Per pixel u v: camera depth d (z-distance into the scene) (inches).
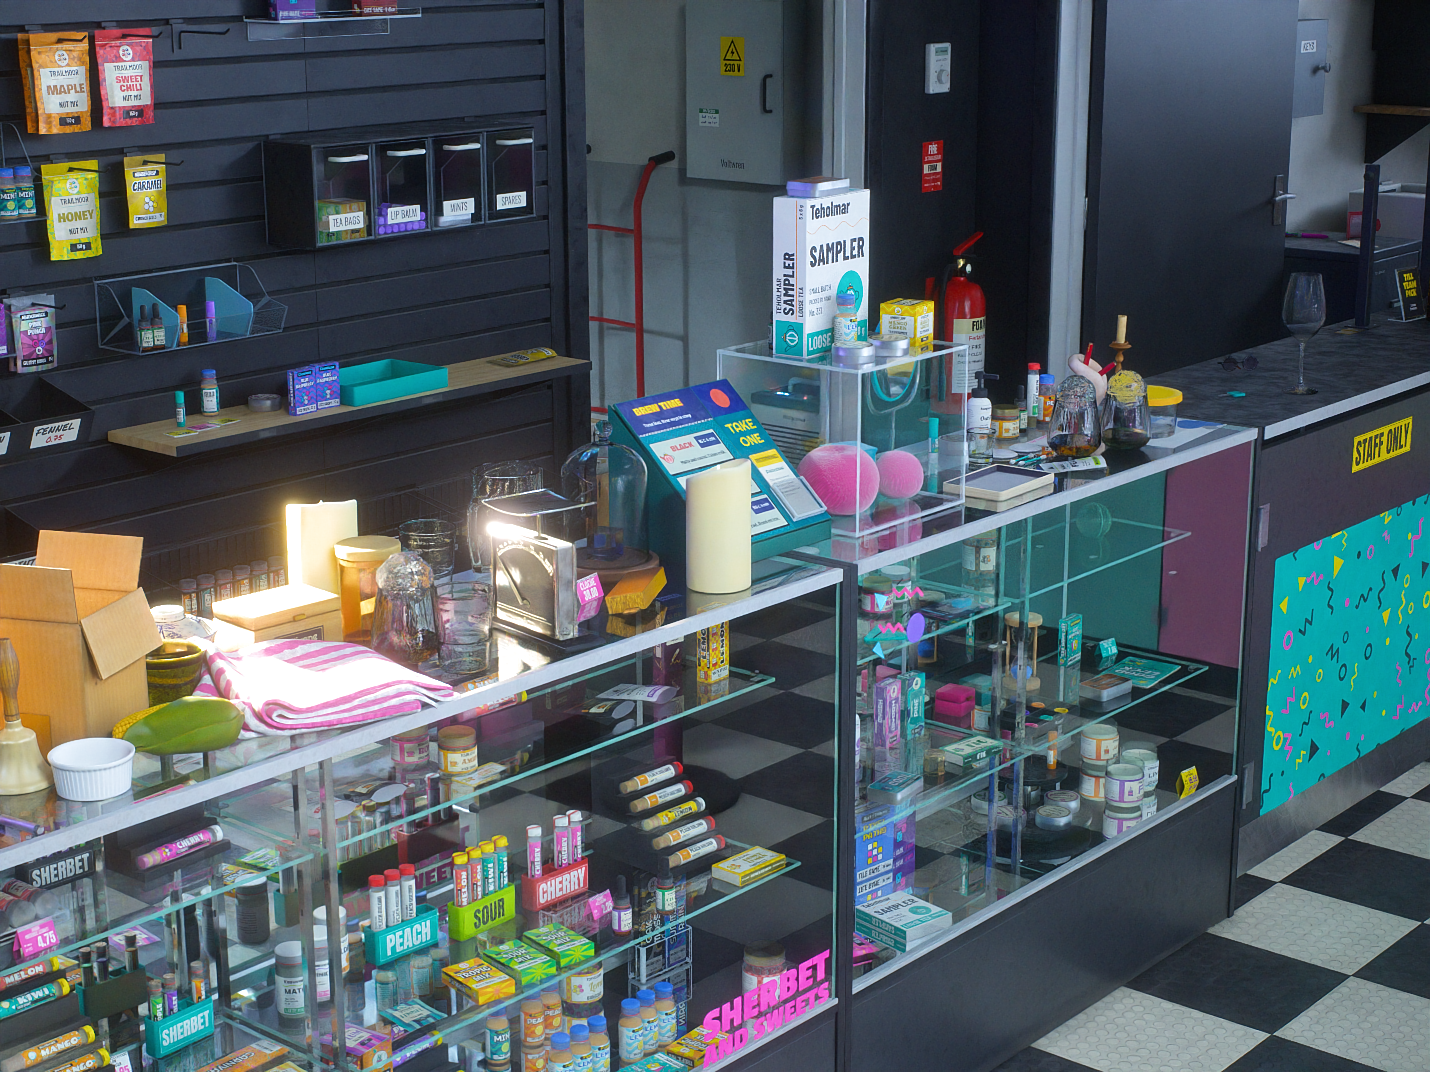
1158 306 264.10
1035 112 247.10
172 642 108.33
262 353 182.70
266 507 185.58
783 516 133.90
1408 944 170.34
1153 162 258.18
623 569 127.51
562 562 115.58
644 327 290.62
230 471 182.24
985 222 254.63
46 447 162.45
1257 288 279.81
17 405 166.50
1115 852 159.52
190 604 172.76
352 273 188.32
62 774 95.87
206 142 176.08
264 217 181.42
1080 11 245.27
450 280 196.62
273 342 183.35
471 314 199.13
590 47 287.16
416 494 197.75
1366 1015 159.36
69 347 169.15
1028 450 158.08
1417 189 313.58
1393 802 197.67
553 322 206.78
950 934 145.10
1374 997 162.01
